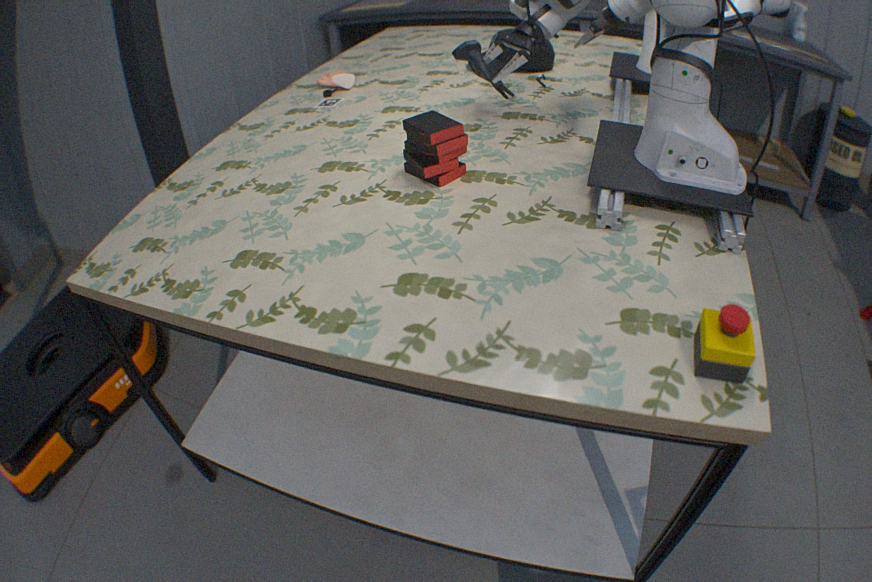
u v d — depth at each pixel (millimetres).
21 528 1073
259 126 1225
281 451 1207
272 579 1157
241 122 1272
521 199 876
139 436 1466
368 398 1332
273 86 2095
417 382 626
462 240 794
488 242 789
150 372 1608
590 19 1990
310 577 1173
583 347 632
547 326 659
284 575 1170
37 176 1802
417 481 1156
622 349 628
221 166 1063
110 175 1664
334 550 1238
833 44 2082
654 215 840
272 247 805
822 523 1188
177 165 1615
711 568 1154
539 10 971
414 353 632
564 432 1245
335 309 692
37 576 955
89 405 1363
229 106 1831
